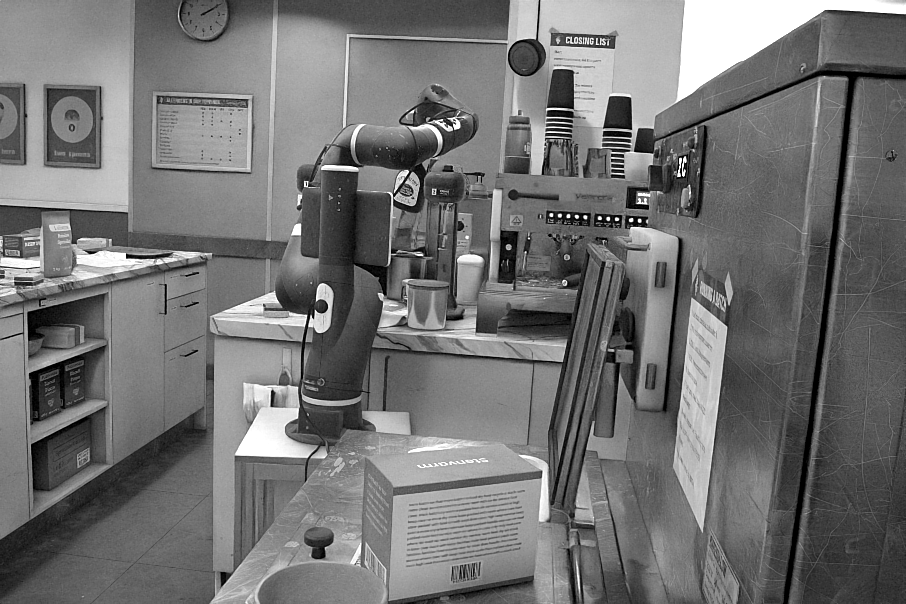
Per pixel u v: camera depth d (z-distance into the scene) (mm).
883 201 506
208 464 3582
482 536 777
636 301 1057
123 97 4848
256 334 2197
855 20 490
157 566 2624
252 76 4753
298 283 1876
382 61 4666
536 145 2642
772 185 593
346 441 1308
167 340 3568
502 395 2174
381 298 1835
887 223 508
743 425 625
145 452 3541
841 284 516
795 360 526
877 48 491
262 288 4930
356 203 1763
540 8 2579
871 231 510
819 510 538
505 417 2181
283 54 4717
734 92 719
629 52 2571
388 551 745
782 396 536
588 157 2190
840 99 500
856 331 519
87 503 3076
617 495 1157
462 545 768
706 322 783
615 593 857
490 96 4634
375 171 4761
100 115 4872
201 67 4776
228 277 4942
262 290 4932
